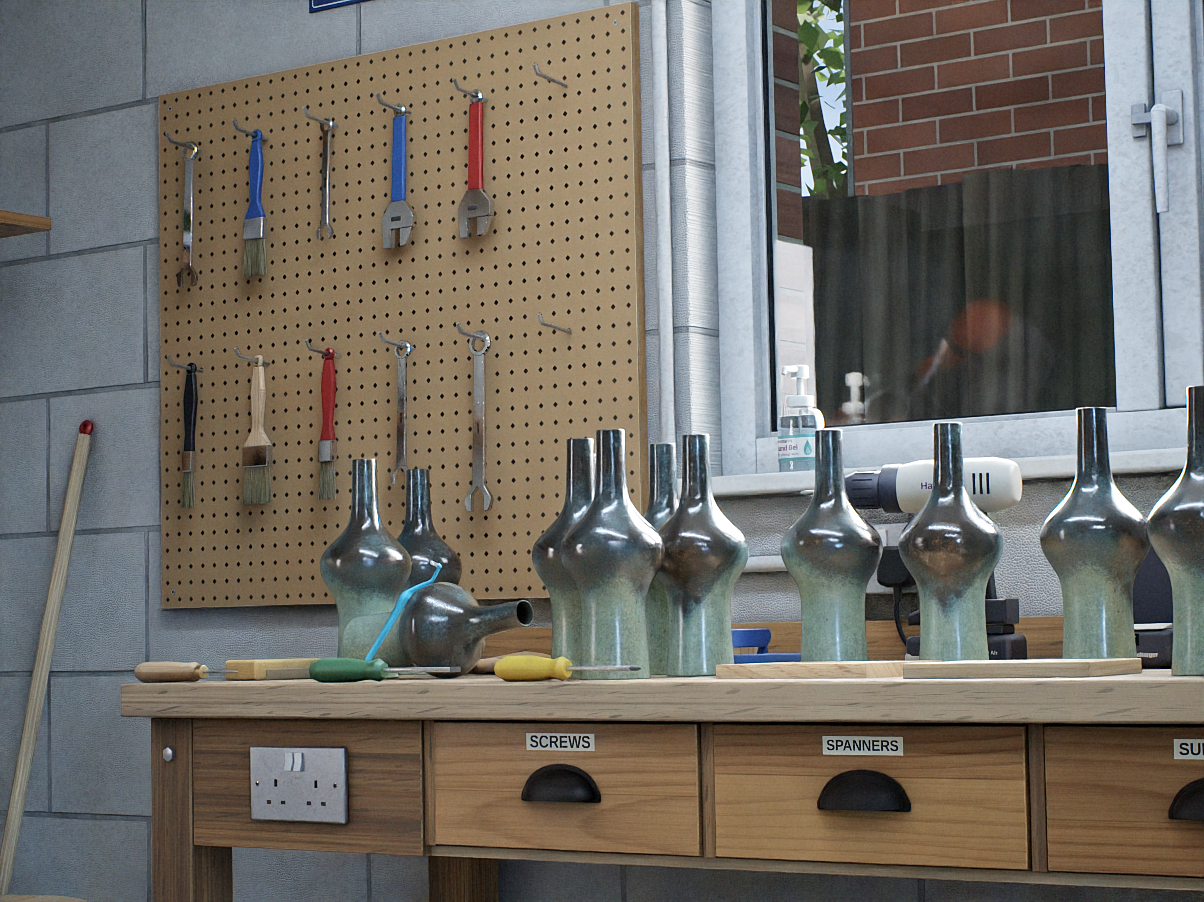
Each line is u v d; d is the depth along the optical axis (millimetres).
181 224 3872
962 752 2386
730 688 2500
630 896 3347
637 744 2607
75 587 4004
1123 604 2561
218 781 2955
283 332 3735
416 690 2738
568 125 3442
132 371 3951
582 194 3422
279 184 3755
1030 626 3003
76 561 4006
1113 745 2296
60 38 4087
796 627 3195
